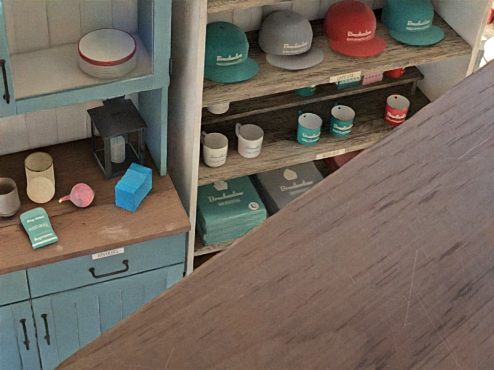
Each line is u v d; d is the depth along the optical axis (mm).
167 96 2514
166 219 2575
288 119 2957
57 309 2653
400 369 233
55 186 2680
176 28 2530
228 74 2576
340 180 278
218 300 241
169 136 2866
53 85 2436
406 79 3004
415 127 299
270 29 2657
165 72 2425
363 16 2704
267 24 2674
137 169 2623
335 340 237
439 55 2704
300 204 269
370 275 254
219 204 2952
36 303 2590
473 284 256
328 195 273
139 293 2735
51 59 2536
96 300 2687
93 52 2466
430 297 251
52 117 2762
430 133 298
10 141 2769
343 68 2636
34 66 2507
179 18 2479
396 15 2773
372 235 264
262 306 242
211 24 2639
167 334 232
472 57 2758
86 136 2862
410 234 266
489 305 252
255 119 2955
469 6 2714
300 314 242
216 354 230
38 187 2599
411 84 3047
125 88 2415
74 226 2547
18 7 2460
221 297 242
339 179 278
